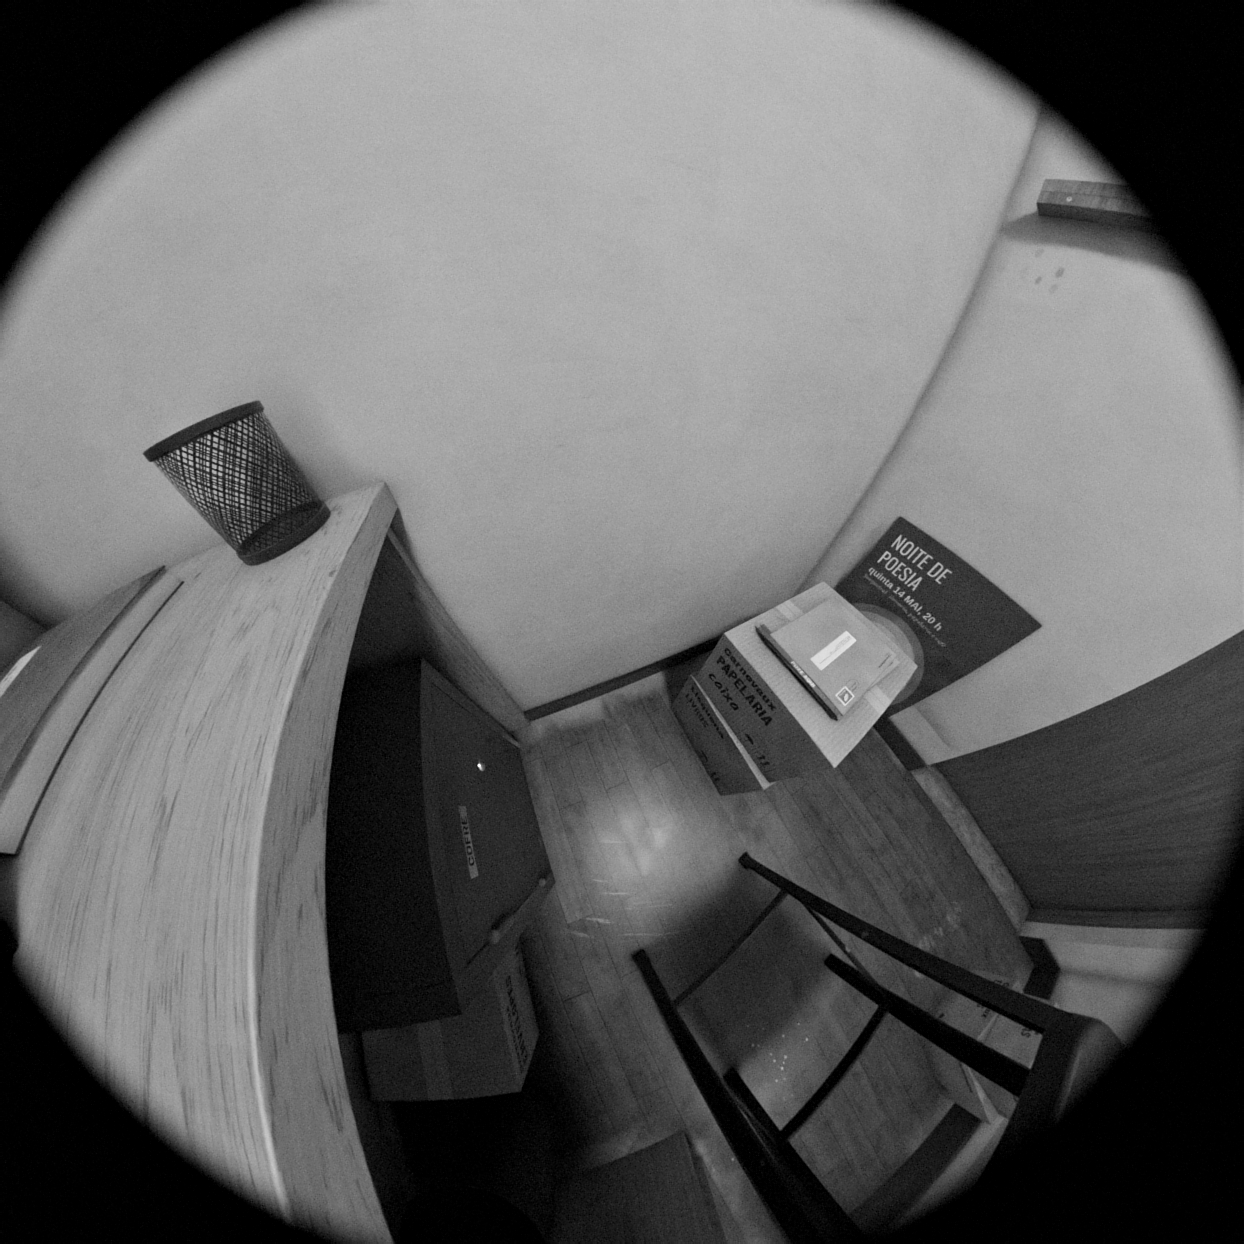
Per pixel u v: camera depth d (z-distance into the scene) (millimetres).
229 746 63
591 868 547
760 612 923
